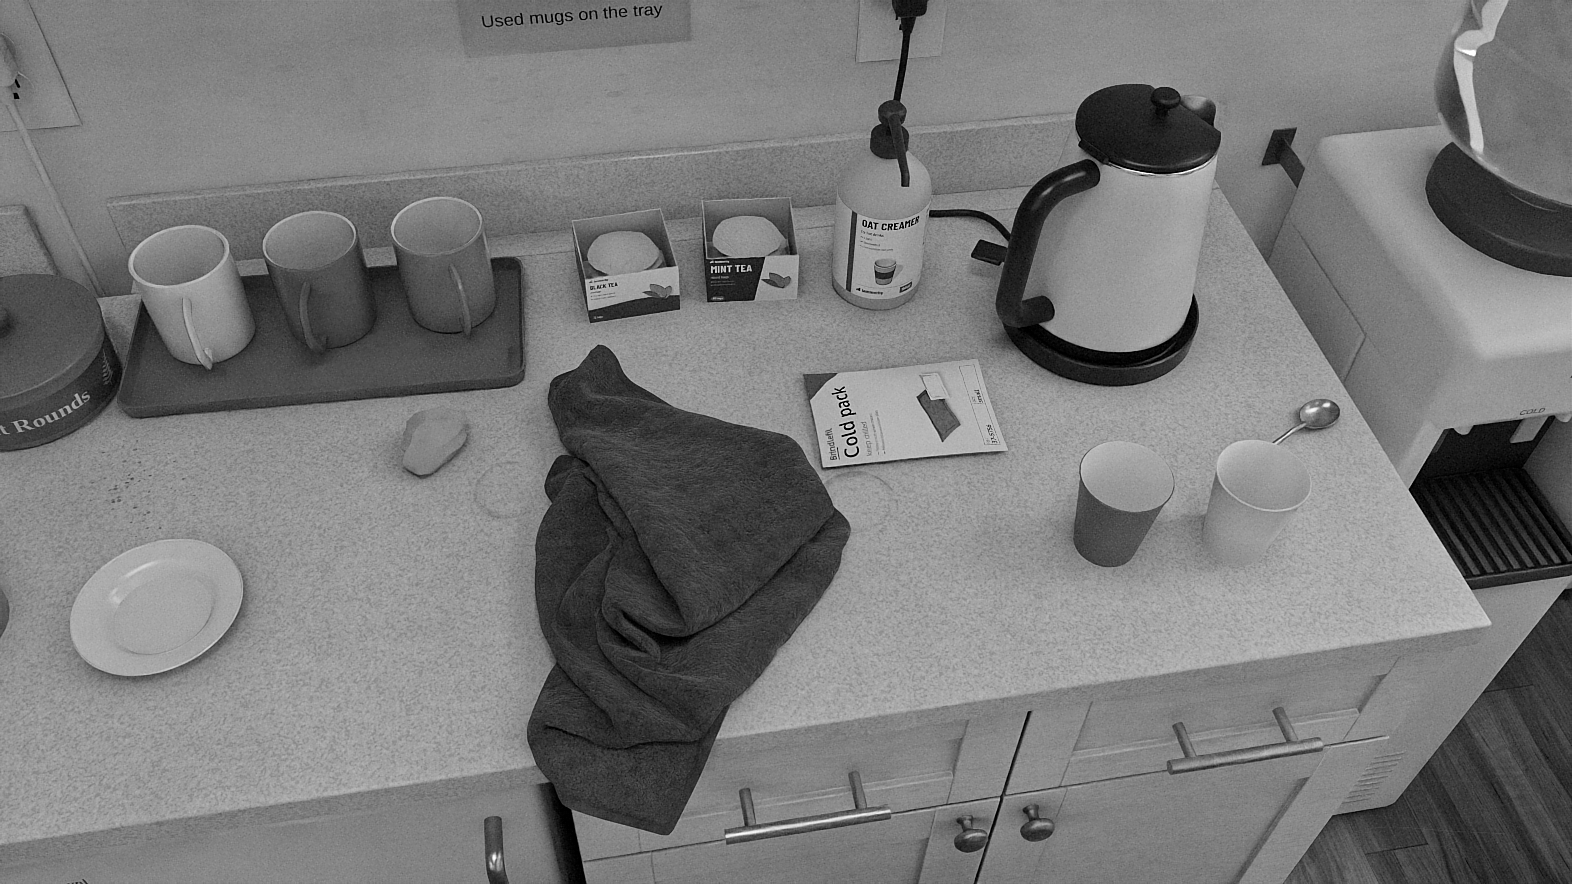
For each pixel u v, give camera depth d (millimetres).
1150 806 1244
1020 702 1006
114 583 1025
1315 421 1181
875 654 1016
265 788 933
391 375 1191
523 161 1275
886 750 1070
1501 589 1476
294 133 1214
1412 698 1154
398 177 1255
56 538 1070
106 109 1165
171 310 1139
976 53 1279
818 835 1150
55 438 1132
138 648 999
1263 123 1406
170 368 1191
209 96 1173
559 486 1104
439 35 1168
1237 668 1026
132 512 1089
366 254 1303
